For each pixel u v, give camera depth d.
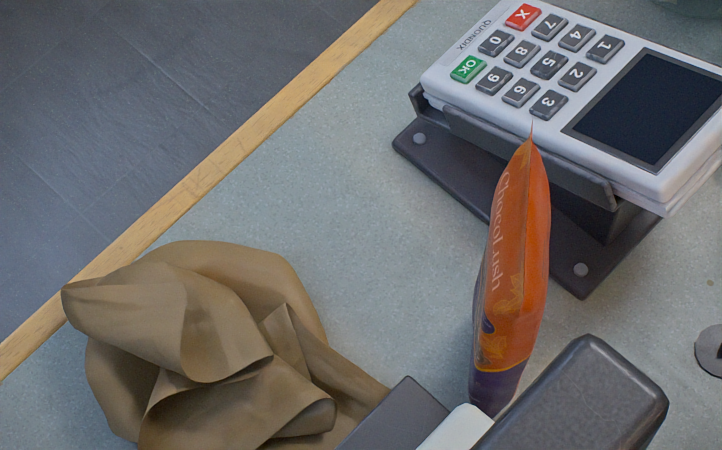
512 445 0.339
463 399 0.682
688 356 0.688
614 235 0.699
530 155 0.519
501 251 0.526
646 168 0.606
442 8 0.783
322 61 0.770
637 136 0.620
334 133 0.750
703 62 0.640
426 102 0.719
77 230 1.746
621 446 0.339
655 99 0.632
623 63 0.657
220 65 1.846
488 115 0.672
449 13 0.781
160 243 0.725
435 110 0.718
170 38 1.867
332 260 0.717
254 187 0.737
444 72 0.699
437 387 0.685
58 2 1.899
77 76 1.846
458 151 0.733
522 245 0.509
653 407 0.343
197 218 0.730
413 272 0.713
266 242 0.723
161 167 1.781
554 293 0.705
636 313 0.698
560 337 0.694
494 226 0.539
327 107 0.757
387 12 0.783
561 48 0.680
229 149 0.748
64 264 1.726
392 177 0.737
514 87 0.668
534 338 0.558
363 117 0.754
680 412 0.675
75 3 1.897
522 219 0.518
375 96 0.759
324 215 0.729
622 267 0.710
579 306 0.701
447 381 0.686
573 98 0.653
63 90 1.837
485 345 0.568
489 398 0.629
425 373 0.688
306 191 0.735
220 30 1.870
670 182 0.599
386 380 0.688
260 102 1.819
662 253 0.712
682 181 0.604
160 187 1.769
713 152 0.613
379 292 0.708
